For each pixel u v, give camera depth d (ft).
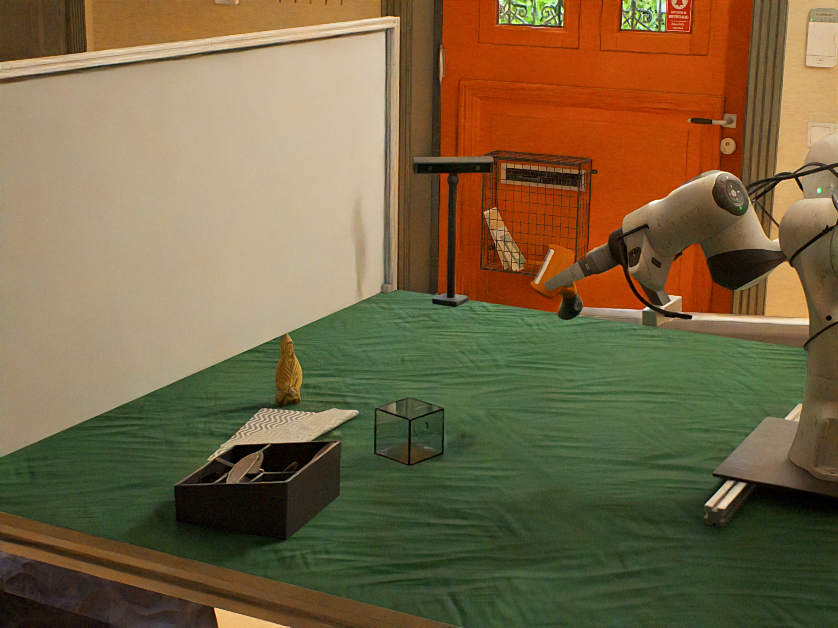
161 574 6.753
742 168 16.074
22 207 7.610
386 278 11.100
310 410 8.487
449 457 7.799
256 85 9.297
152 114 8.432
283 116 9.610
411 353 9.584
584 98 17.293
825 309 7.226
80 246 8.041
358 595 6.238
